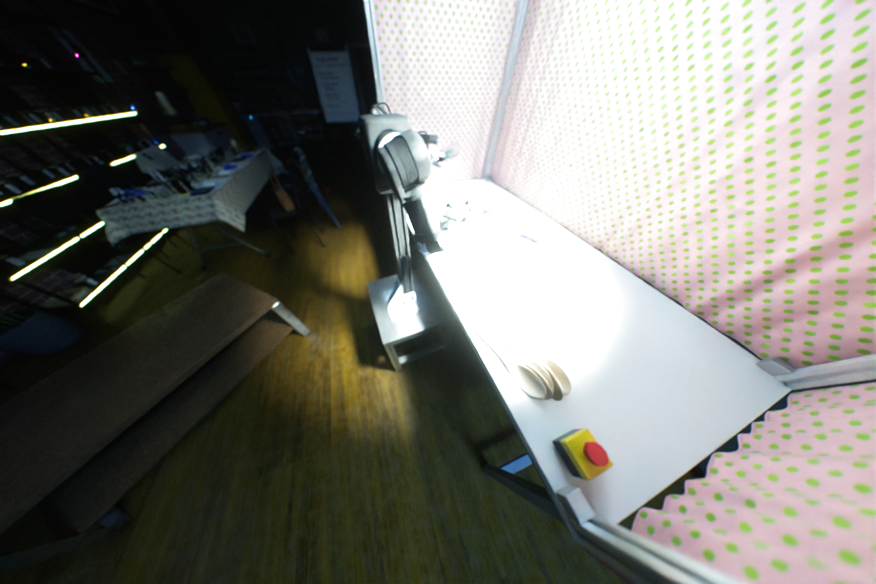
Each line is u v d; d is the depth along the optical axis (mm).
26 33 1529
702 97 514
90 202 1547
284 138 5579
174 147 2934
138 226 1383
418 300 1026
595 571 711
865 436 283
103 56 2243
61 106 1642
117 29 2467
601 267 806
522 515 815
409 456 956
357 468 924
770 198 463
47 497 730
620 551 244
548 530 784
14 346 1152
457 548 756
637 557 224
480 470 918
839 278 408
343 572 715
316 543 763
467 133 1249
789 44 391
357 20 4503
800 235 439
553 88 878
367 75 6946
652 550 225
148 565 716
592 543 299
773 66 412
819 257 425
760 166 462
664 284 698
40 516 795
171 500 838
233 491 862
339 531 786
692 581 180
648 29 569
